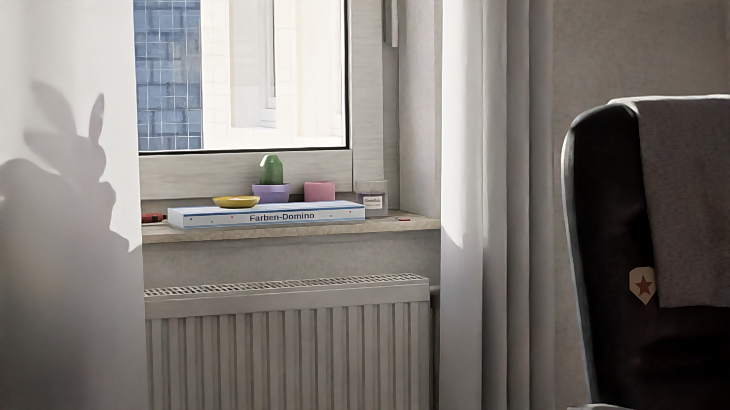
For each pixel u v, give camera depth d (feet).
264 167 10.069
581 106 10.391
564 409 10.548
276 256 9.720
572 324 10.512
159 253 9.452
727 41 10.752
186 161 10.122
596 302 6.471
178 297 9.056
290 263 9.757
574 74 10.351
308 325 9.355
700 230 6.607
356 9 10.446
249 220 9.470
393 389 9.606
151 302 8.995
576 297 6.560
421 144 10.279
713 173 6.679
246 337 9.239
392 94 10.669
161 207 10.162
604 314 6.457
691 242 6.574
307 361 9.373
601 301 6.461
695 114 6.740
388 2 10.551
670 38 10.589
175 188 10.111
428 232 10.010
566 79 10.333
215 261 9.582
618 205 6.467
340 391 9.467
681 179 6.584
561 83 10.322
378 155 10.595
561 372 10.514
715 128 6.754
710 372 6.642
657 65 10.571
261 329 9.260
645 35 10.517
